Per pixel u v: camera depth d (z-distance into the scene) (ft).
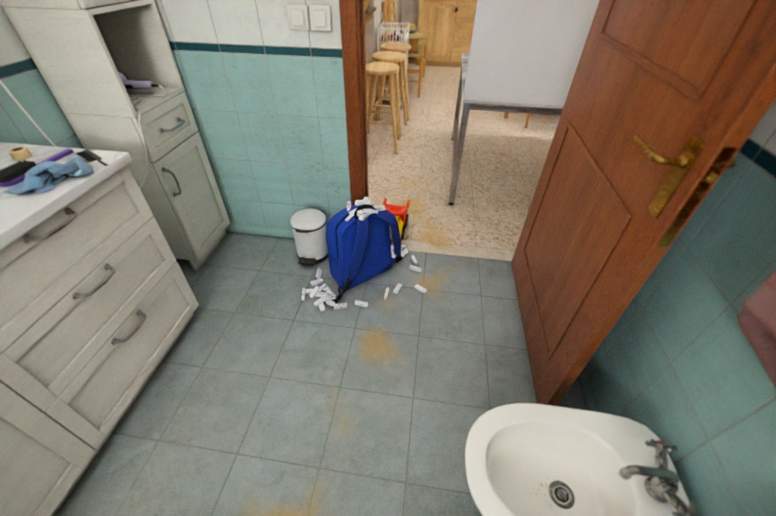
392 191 8.572
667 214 2.507
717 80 2.184
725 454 2.569
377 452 4.170
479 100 6.515
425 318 5.672
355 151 5.676
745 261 2.572
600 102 3.713
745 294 2.544
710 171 2.214
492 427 3.147
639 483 2.830
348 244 5.475
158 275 4.525
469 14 15.809
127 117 4.557
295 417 4.469
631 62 3.191
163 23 4.877
